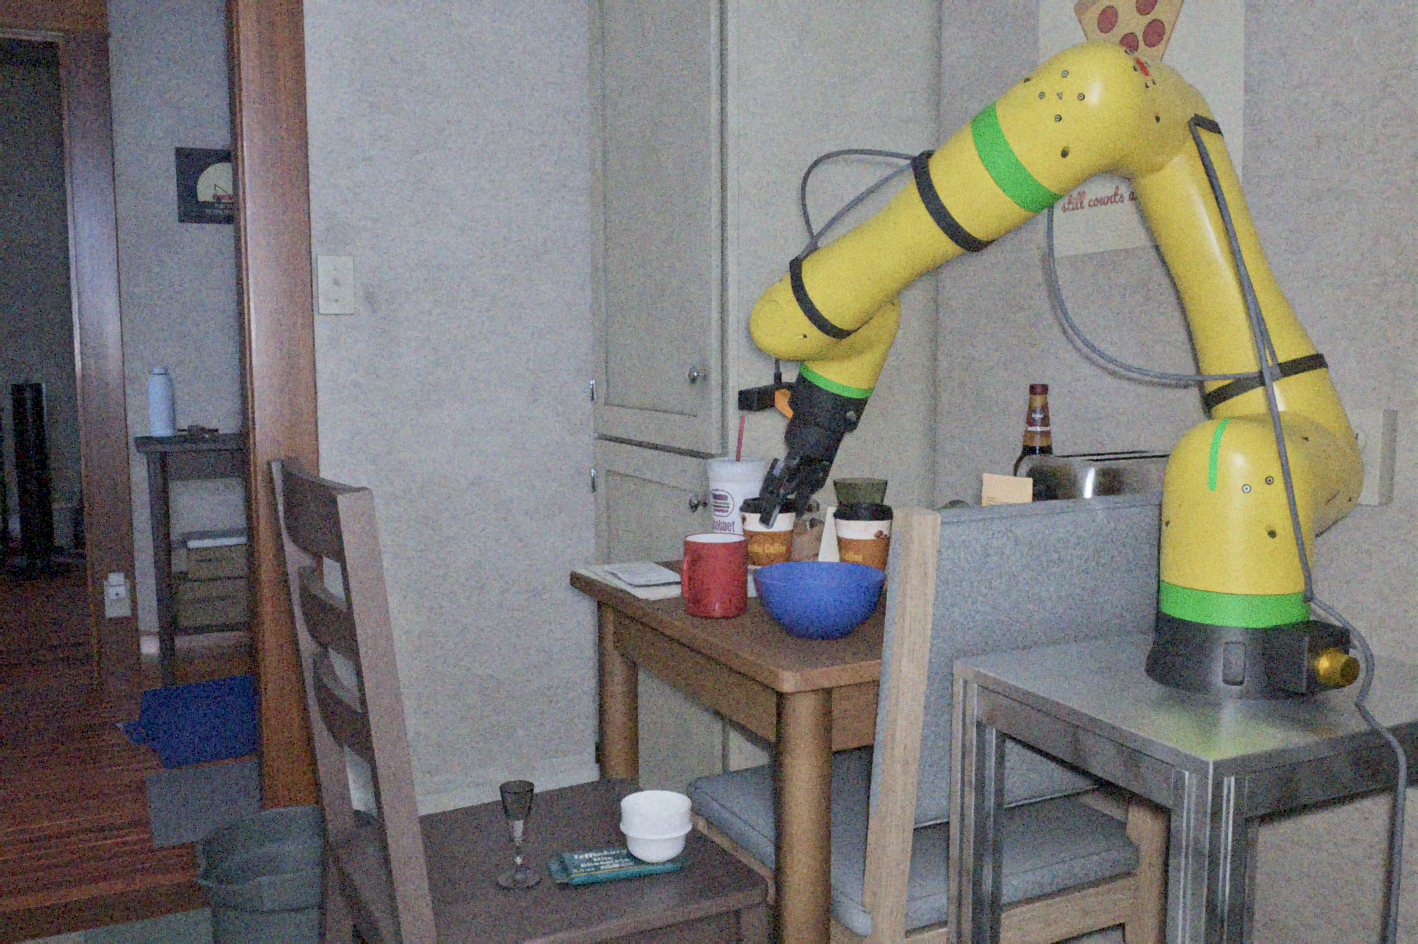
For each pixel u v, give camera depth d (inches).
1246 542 43.84
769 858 59.66
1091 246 74.88
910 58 85.82
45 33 142.28
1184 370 69.14
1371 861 60.20
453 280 98.38
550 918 53.84
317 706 61.22
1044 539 51.88
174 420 152.54
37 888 97.04
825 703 52.86
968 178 50.21
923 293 88.18
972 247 52.50
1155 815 58.79
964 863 49.81
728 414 82.16
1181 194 51.91
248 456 93.95
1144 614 55.57
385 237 95.69
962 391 86.93
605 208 98.28
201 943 88.26
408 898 49.16
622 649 70.03
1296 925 64.27
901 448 88.60
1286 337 50.21
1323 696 44.33
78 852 103.99
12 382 258.04
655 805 60.51
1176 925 39.26
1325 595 61.82
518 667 103.95
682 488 88.12
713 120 80.54
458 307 98.77
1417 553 57.32
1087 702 43.84
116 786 119.52
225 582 146.21
